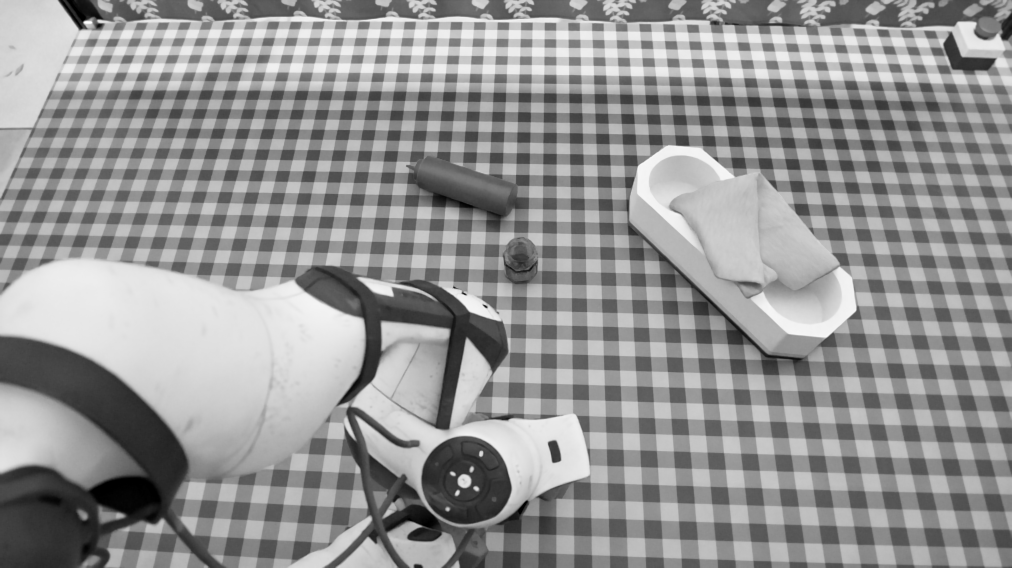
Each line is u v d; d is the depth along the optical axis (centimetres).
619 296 101.3
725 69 121.7
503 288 102.5
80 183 114.2
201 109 121.0
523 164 113.1
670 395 94.0
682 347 97.2
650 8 124.8
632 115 117.3
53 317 27.5
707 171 102.5
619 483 88.7
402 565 48.0
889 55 122.3
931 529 84.7
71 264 29.7
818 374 94.7
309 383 38.6
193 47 128.4
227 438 33.8
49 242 108.9
